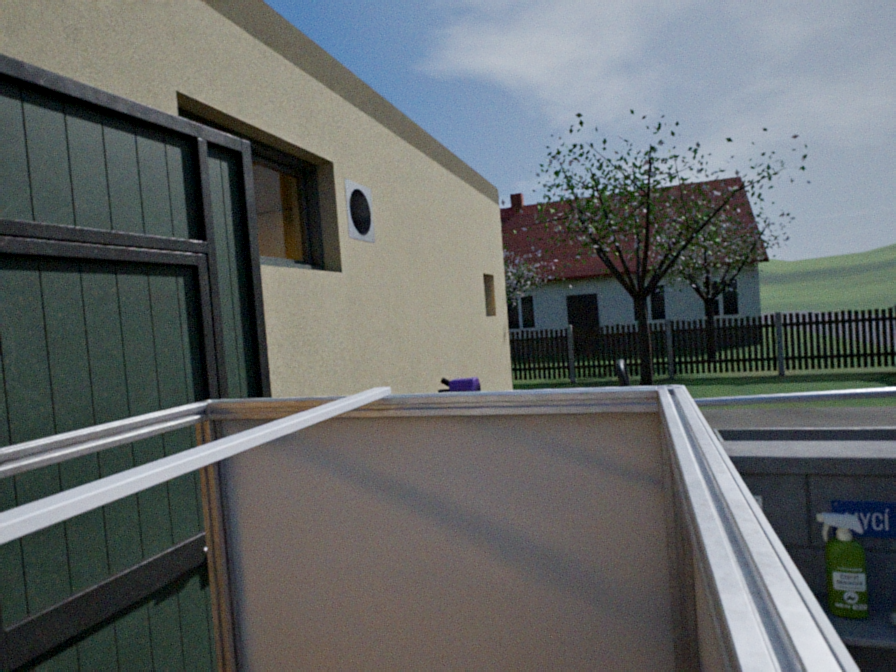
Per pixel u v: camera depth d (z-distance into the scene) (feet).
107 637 5.251
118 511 5.421
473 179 20.651
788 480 5.136
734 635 0.856
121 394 5.518
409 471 3.895
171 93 7.143
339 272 11.036
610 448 3.477
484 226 21.759
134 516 5.572
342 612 4.119
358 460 4.011
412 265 14.500
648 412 3.397
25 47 5.430
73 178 5.200
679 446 1.969
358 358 11.430
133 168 5.782
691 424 2.295
